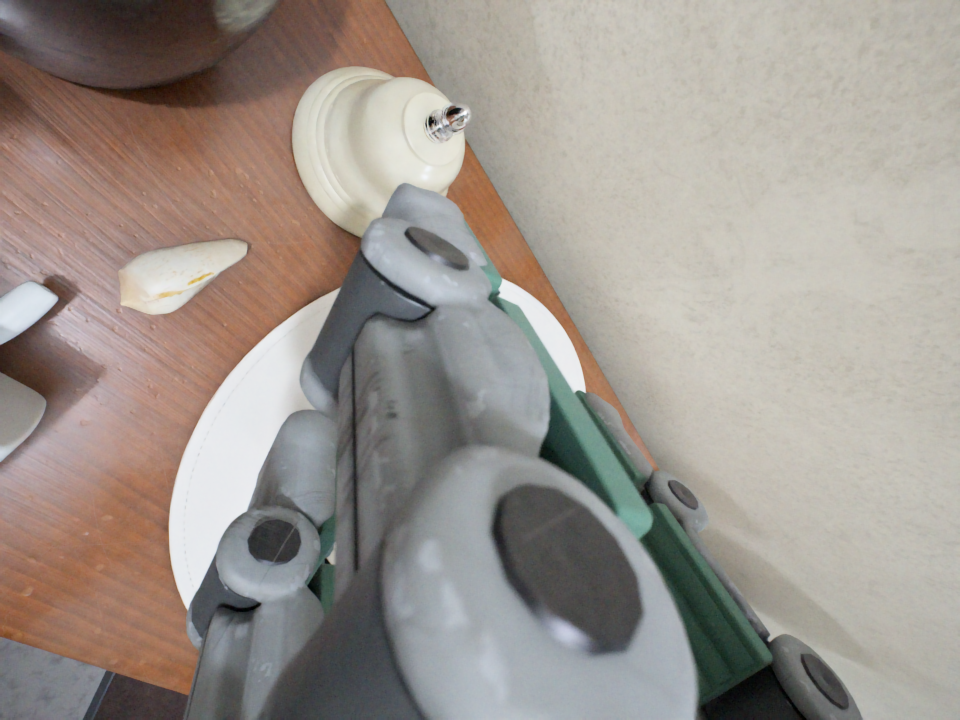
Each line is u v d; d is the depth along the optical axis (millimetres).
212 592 66
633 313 420
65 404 216
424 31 323
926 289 247
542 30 269
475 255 56
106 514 231
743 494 556
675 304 377
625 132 286
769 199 263
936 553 414
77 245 211
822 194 243
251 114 249
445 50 324
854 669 795
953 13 168
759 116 233
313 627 63
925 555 426
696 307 364
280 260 267
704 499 639
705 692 72
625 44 247
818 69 205
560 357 426
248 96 247
